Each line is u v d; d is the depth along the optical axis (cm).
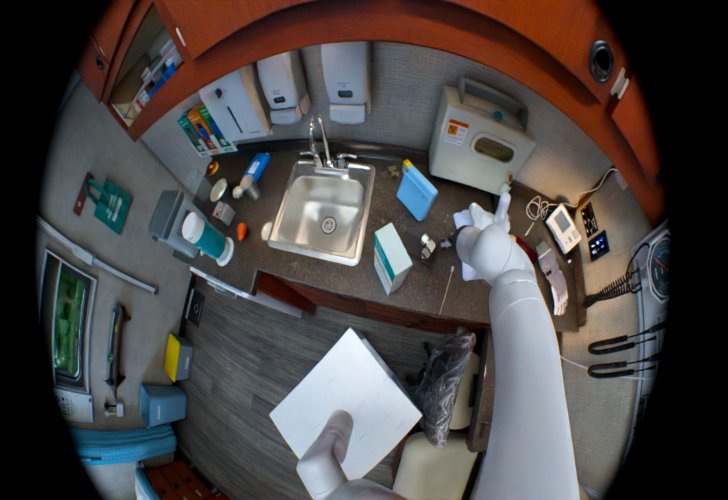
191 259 74.5
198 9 11.4
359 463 49.7
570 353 43.3
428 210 62.7
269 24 18.3
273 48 22.1
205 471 104.0
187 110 64.4
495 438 7.3
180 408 120.0
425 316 69.0
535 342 9.1
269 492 101.4
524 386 7.7
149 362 103.7
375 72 48.3
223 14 13.9
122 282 79.1
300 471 26.1
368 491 14.6
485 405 56.5
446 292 57.5
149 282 111.1
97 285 51.0
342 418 49.9
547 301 49.2
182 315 155.7
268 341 147.6
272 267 67.3
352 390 58.8
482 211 34.8
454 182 70.1
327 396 58.9
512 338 11.4
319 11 16.9
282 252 68.7
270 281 81.7
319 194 86.3
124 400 61.3
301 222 87.9
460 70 38.6
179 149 93.1
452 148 51.4
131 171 77.0
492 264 20.7
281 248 69.1
